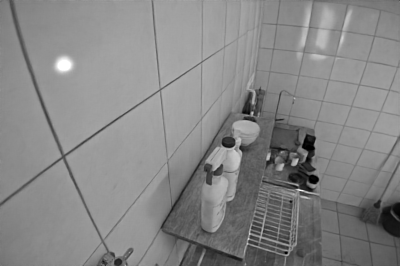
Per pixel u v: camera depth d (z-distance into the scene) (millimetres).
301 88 1869
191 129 690
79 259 328
